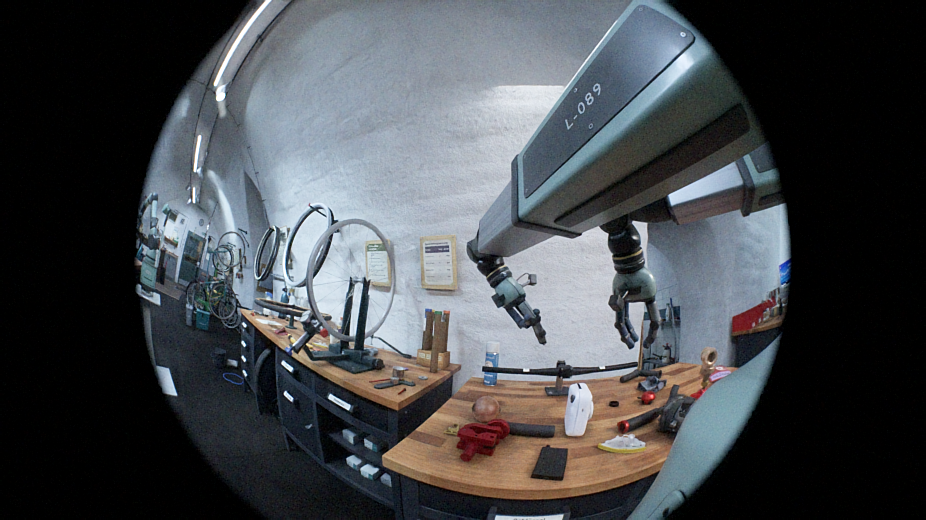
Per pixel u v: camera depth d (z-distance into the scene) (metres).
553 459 0.218
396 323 1.357
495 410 0.411
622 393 0.463
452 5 0.529
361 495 0.446
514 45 0.693
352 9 0.455
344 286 1.528
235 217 2.431
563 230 0.199
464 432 0.305
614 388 0.531
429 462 0.235
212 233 3.426
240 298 2.625
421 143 1.142
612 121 0.069
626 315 0.297
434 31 0.688
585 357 0.963
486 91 0.906
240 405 0.595
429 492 0.205
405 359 1.096
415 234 1.295
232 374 0.889
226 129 1.009
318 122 1.171
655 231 1.759
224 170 1.644
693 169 0.057
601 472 0.144
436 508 0.184
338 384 0.559
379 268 1.351
